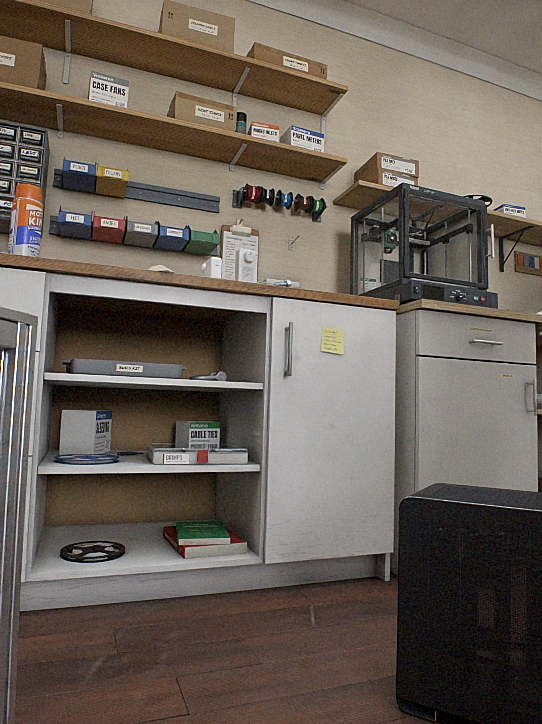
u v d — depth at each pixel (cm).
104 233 174.4
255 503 147.9
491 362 169.6
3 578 67.2
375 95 234.7
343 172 224.7
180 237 177.4
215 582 141.9
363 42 234.7
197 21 184.0
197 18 184.1
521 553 79.5
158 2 199.6
